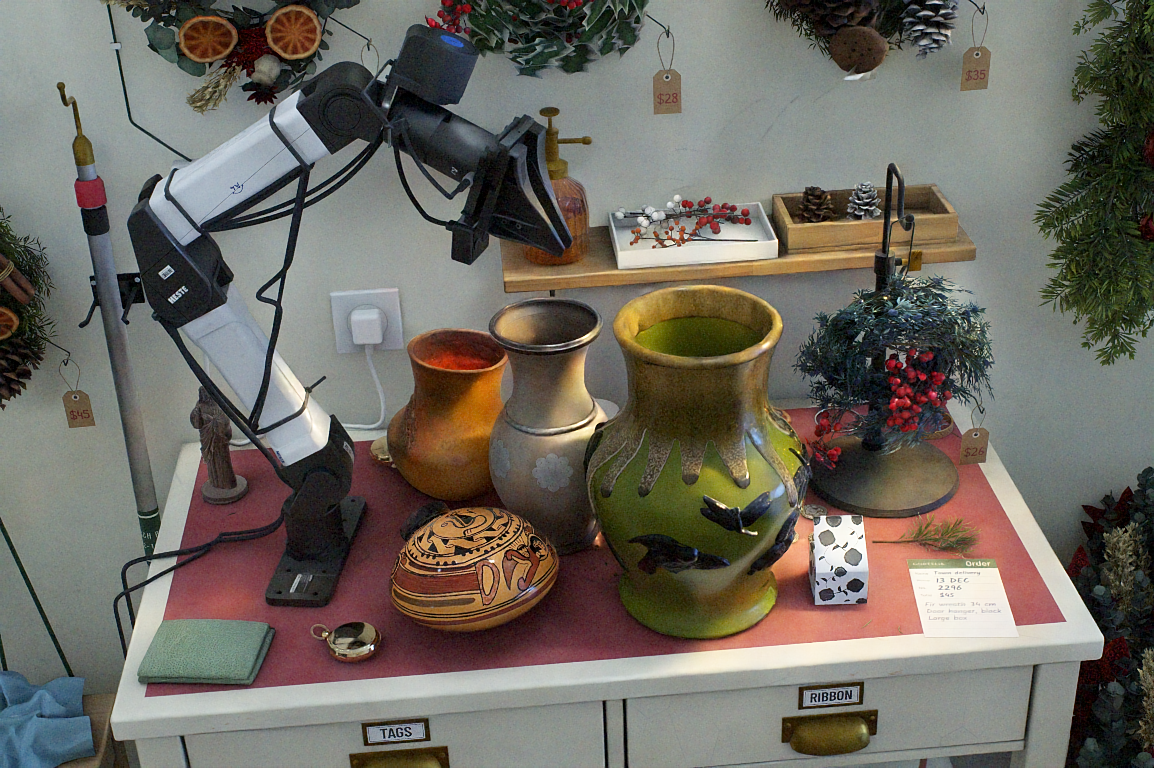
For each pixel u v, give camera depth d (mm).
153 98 1821
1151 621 1966
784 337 2040
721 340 1619
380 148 1872
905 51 1865
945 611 1662
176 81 1814
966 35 1862
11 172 1851
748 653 1616
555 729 1643
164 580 1764
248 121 1843
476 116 1862
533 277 1823
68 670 2124
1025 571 1718
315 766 1642
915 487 1843
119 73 1804
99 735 1963
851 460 1895
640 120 1881
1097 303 1901
